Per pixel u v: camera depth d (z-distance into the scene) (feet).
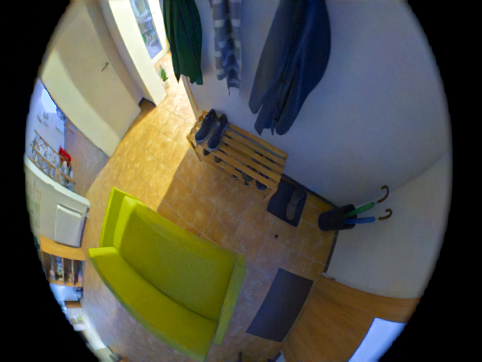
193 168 5.215
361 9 0.554
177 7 1.347
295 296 3.507
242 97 3.070
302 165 3.818
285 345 2.576
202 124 3.667
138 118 6.249
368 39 0.772
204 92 3.625
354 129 1.916
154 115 6.237
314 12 0.879
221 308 2.464
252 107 2.555
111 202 2.880
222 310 2.221
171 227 3.358
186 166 5.246
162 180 5.051
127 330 2.275
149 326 1.328
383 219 1.878
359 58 1.062
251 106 2.587
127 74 4.839
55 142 4.058
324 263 3.855
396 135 1.220
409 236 0.864
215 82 3.099
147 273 2.646
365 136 1.818
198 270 2.788
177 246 2.976
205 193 4.886
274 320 3.207
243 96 3.028
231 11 1.314
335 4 0.762
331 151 2.713
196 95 3.931
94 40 1.938
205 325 2.099
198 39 2.183
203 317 2.373
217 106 3.859
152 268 2.710
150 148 5.563
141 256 2.794
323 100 1.978
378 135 1.569
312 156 3.260
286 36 1.096
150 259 2.793
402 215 1.325
